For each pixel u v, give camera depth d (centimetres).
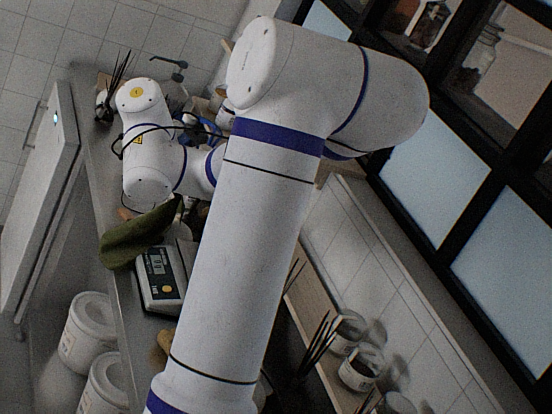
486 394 146.0
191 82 312.9
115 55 303.4
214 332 110.6
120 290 188.8
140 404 158.7
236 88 112.6
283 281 113.0
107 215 215.7
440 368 160.3
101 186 228.1
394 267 181.3
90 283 290.3
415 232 188.7
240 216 109.9
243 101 110.0
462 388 153.5
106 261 196.6
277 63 106.1
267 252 109.6
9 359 282.8
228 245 110.4
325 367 173.5
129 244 202.8
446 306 167.4
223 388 110.8
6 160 321.6
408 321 172.6
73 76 292.5
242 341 110.5
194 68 310.0
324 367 173.3
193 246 201.8
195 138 183.1
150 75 309.4
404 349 171.7
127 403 232.3
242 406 112.5
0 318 299.4
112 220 214.4
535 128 161.7
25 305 292.1
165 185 160.7
